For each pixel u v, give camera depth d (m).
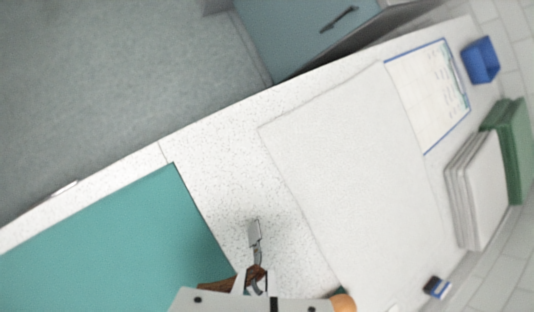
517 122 0.496
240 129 0.386
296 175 0.403
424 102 0.507
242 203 0.382
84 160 1.078
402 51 0.501
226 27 1.314
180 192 0.355
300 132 0.409
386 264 0.456
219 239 0.369
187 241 0.353
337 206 0.424
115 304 0.312
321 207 0.414
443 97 0.534
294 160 0.403
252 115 0.393
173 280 0.343
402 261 0.471
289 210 0.403
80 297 0.296
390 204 0.461
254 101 0.395
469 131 0.574
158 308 0.332
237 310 0.157
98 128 1.106
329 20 0.723
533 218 0.474
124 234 0.326
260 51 1.228
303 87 0.420
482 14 0.627
